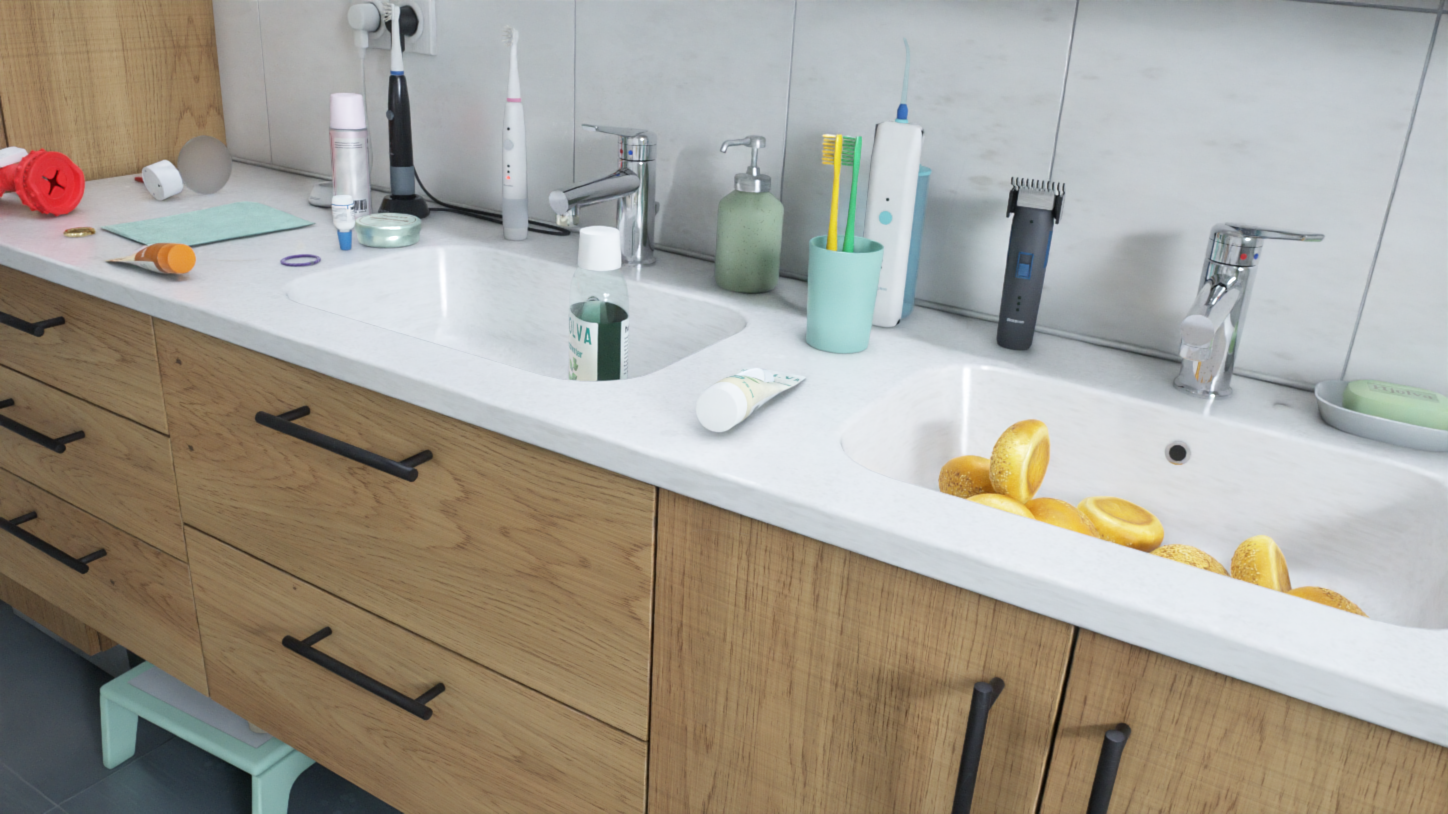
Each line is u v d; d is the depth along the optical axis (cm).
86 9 151.1
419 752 111.4
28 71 146.6
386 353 97.4
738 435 85.1
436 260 132.3
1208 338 85.8
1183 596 66.4
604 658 92.6
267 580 116.8
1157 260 106.4
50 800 160.4
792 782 85.6
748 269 119.5
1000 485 89.3
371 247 130.1
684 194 132.6
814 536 76.0
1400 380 98.3
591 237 104.1
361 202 138.7
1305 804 64.5
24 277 125.4
